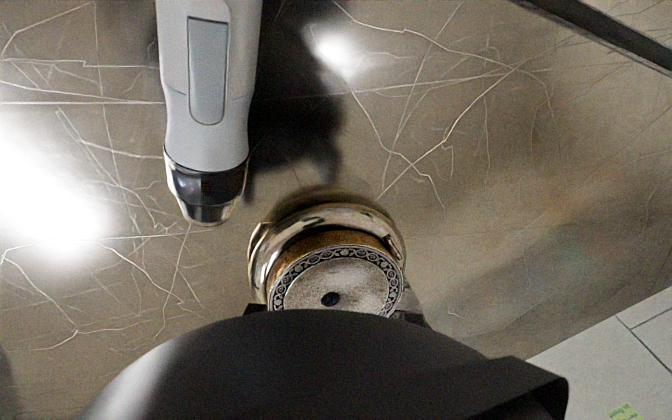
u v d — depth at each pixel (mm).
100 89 92
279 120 105
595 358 1162
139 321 133
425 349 55
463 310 165
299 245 115
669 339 1106
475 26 102
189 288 129
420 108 112
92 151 100
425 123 114
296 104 104
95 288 122
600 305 183
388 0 95
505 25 104
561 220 148
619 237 160
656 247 168
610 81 120
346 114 108
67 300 122
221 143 86
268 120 105
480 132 120
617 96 123
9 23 82
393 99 109
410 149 118
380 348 52
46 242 110
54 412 148
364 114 109
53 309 123
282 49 96
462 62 107
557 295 173
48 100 91
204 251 123
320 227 116
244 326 58
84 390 145
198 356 52
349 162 116
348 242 113
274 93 101
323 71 101
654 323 1147
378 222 122
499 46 107
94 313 127
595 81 118
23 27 83
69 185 103
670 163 143
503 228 144
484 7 100
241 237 123
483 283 158
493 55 108
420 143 118
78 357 136
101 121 96
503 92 114
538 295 170
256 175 112
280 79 100
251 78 81
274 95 101
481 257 150
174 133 85
